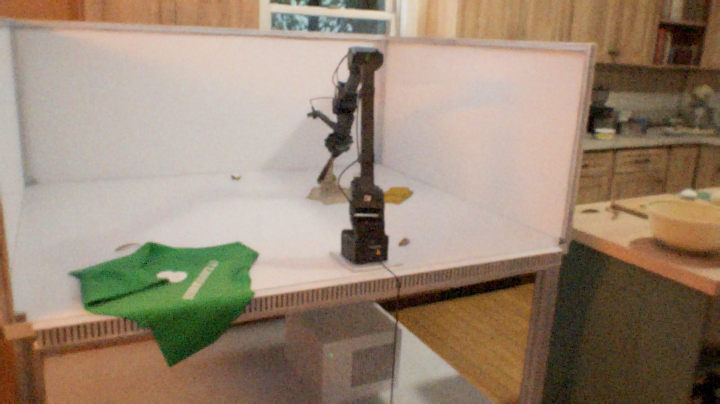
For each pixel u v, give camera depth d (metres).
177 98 2.352
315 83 2.590
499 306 3.530
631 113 4.543
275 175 2.498
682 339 1.681
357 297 1.471
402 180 2.512
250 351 2.440
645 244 1.813
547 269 1.801
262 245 1.668
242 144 2.514
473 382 2.726
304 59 2.541
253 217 1.917
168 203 2.027
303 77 2.559
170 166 2.405
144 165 2.360
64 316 1.207
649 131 4.390
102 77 2.215
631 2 3.984
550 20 3.689
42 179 2.210
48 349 1.217
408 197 2.246
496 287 3.761
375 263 1.546
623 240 1.842
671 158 4.154
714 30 4.382
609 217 2.088
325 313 2.258
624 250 1.792
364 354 2.120
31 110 2.138
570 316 2.039
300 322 2.221
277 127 2.563
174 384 2.186
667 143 4.048
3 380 2.564
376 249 1.548
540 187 1.889
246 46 2.420
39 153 2.184
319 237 1.756
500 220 2.007
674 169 4.208
